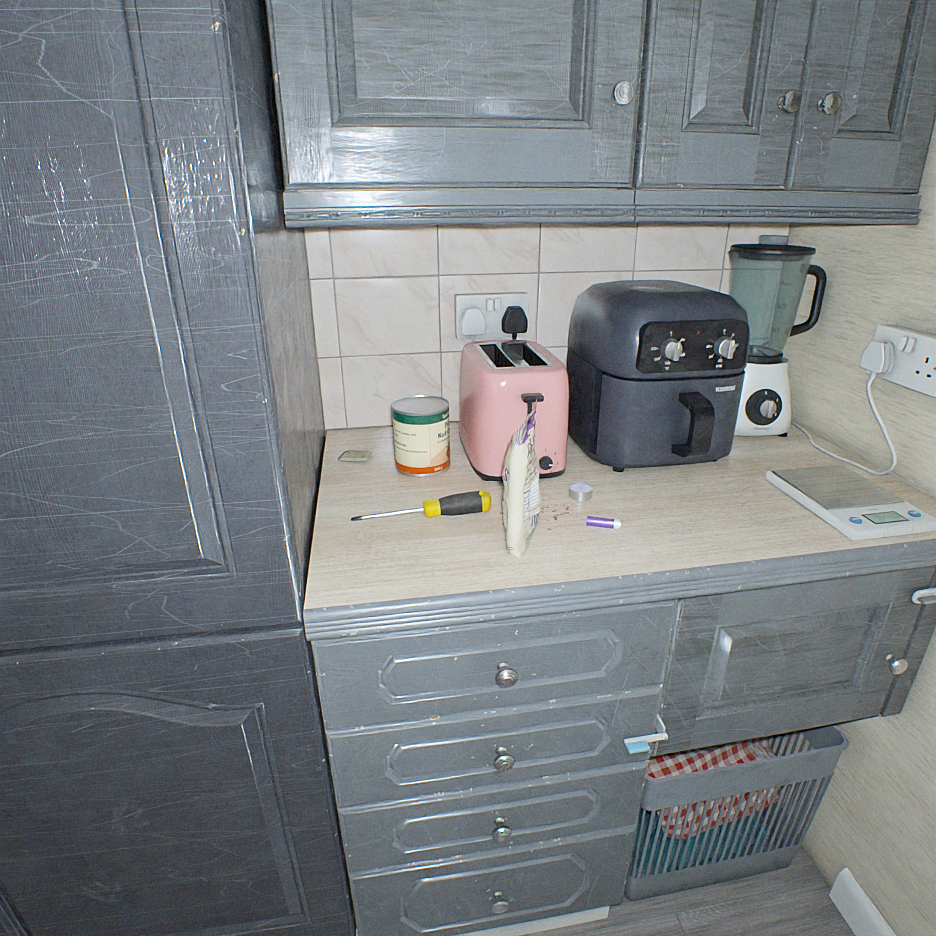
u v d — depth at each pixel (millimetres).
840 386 1146
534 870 1009
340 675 768
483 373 970
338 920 1018
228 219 560
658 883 1221
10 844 829
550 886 1036
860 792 1154
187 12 491
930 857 995
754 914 1206
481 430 997
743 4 784
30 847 838
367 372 1227
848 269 1101
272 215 722
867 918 1125
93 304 570
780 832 1222
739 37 800
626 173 849
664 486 1009
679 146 846
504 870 995
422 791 881
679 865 1207
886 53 838
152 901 925
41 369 585
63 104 502
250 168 591
